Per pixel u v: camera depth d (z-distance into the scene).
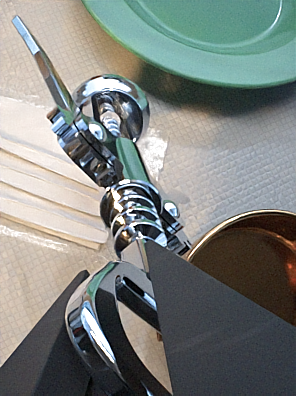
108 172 0.122
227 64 0.280
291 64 0.282
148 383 0.054
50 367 0.054
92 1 0.271
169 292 0.055
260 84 0.272
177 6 0.311
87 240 0.278
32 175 0.277
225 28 0.313
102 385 0.052
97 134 0.125
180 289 0.054
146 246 0.072
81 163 0.118
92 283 0.062
